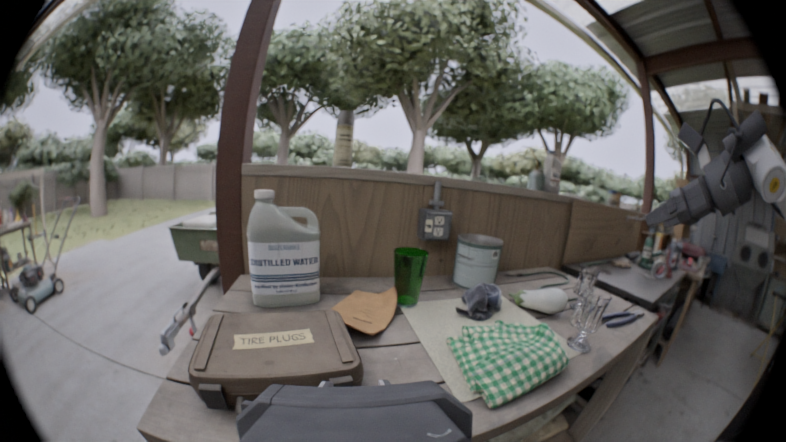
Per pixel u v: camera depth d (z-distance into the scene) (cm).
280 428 6.4
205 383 21.5
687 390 52.4
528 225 98.1
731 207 9.6
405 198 81.6
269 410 7.7
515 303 64.8
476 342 41.9
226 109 61.7
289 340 34.2
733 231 113.6
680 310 114.1
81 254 172.3
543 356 33.3
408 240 84.8
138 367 80.3
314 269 56.9
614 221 114.5
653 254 94.9
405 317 56.2
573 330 47.7
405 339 47.2
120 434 32.6
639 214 127.1
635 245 132.7
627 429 57.9
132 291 153.8
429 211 78.8
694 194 16.3
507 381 30.9
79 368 44.0
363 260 82.1
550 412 58.8
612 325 45.6
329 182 74.5
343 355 32.1
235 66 59.1
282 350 31.5
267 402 8.4
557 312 54.2
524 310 60.3
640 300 60.8
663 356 91.3
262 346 31.3
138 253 244.9
